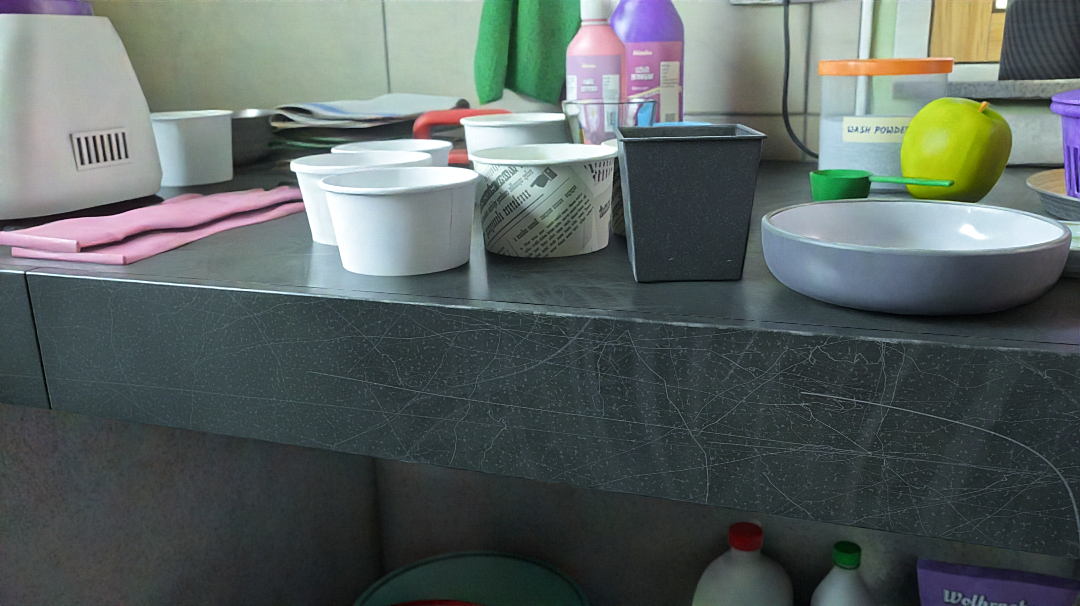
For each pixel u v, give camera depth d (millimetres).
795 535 1309
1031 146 1072
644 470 524
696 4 1152
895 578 1274
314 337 580
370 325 563
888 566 1273
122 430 998
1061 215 742
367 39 1324
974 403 450
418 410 567
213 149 1091
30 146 805
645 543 1399
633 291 559
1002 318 485
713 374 493
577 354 518
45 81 818
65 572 938
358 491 1490
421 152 772
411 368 561
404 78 1320
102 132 864
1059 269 481
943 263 454
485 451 558
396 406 572
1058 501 449
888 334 463
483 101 1189
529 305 533
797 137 1153
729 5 1139
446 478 1496
